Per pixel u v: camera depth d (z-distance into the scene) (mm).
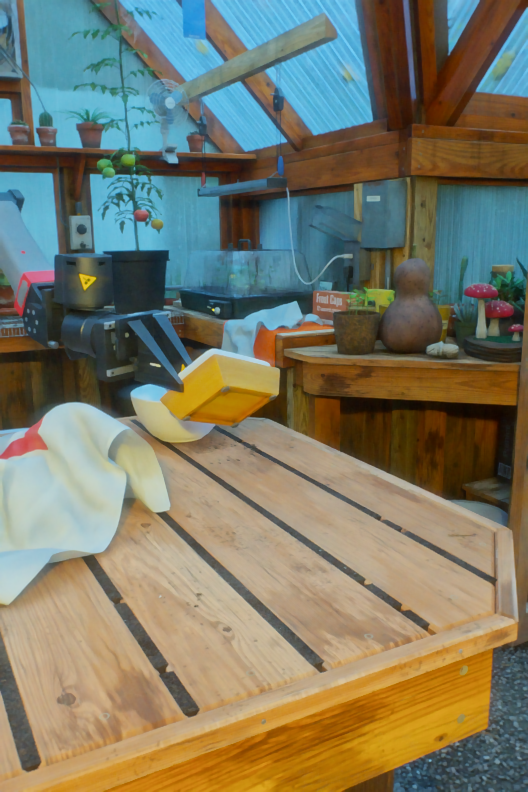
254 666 485
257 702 448
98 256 882
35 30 2819
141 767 409
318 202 2830
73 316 905
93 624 540
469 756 1534
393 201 2219
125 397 3320
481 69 2068
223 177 3283
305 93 2601
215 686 465
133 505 779
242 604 567
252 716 439
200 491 817
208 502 783
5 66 2731
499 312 1942
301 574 615
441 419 2352
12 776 393
